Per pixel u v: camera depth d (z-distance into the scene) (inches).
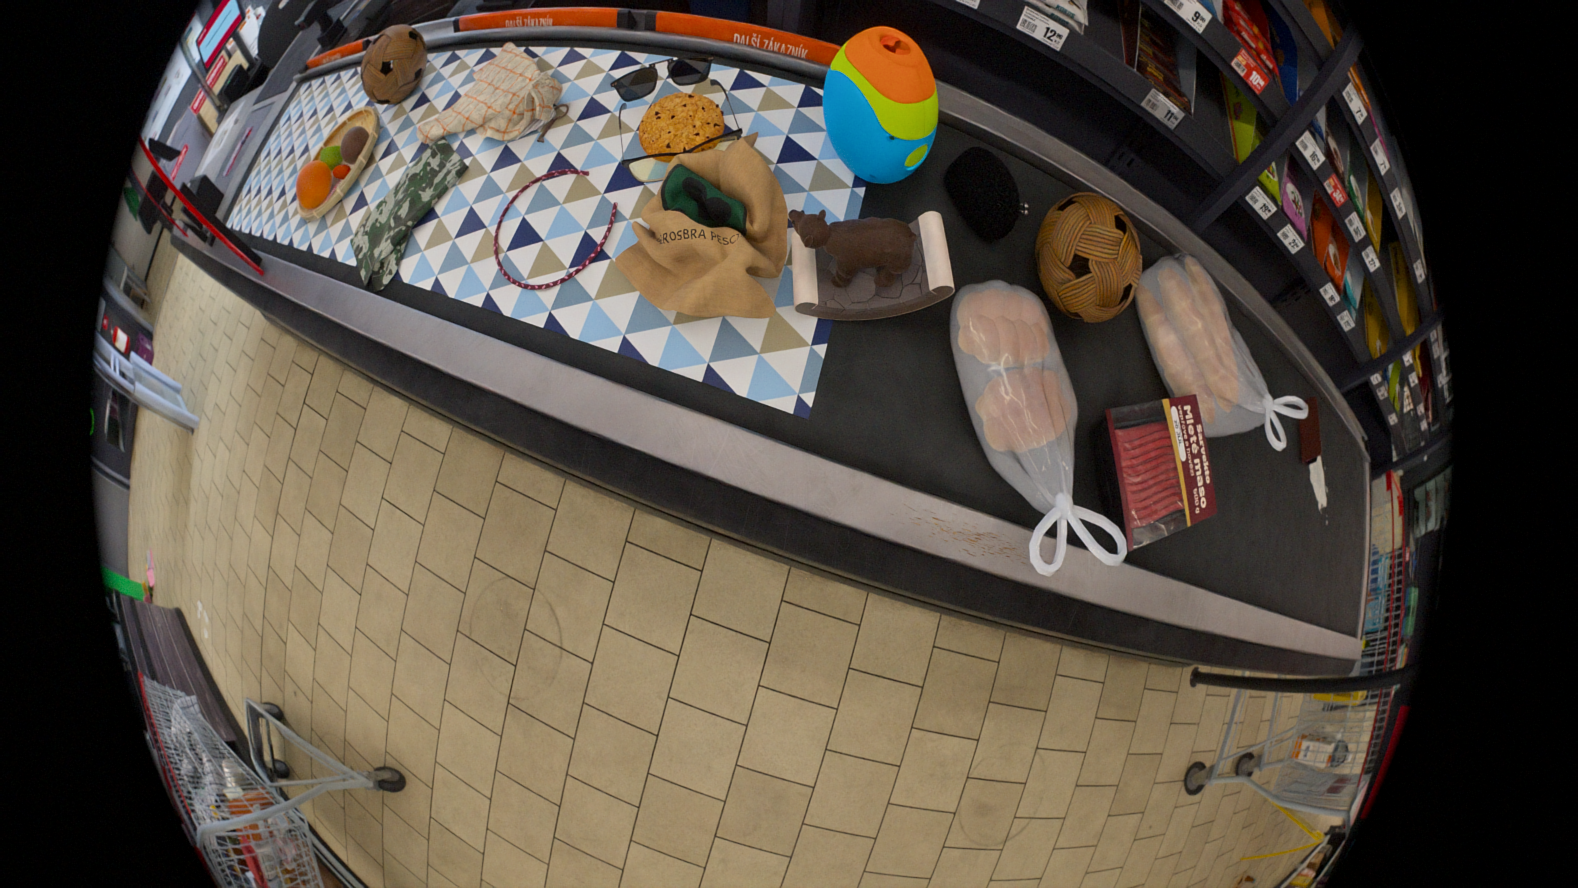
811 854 41.45
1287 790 21.62
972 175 19.57
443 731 41.92
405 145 21.17
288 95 24.17
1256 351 20.73
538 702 43.86
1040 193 21.56
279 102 23.97
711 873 40.50
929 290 17.01
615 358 18.58
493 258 19.42
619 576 47.39
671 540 48.45
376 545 46.11
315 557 44.79
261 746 30.89
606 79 22.07
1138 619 16.71
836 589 48.02
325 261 19.38
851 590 48.05
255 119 23.93
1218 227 31.82
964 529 16.85
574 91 21.86
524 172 20.54
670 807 42.16
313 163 17.97
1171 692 45.46
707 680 45.50
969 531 16.84
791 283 19.53
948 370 19.03
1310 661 15.71
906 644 46.96
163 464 42.65
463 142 21.08
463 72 22.55
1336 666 15.30
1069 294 17.31
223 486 44.82
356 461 48.18
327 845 33.52
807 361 18.81
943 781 43.59
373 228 19.70
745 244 16.92
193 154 45.00
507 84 20.60
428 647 44.06
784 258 19.14
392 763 39.92
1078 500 18.05
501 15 22.38
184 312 52.07
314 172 18.04
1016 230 20.86
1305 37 6.26
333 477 47.45
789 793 43.08
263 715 31.91
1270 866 32.30
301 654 41.29
